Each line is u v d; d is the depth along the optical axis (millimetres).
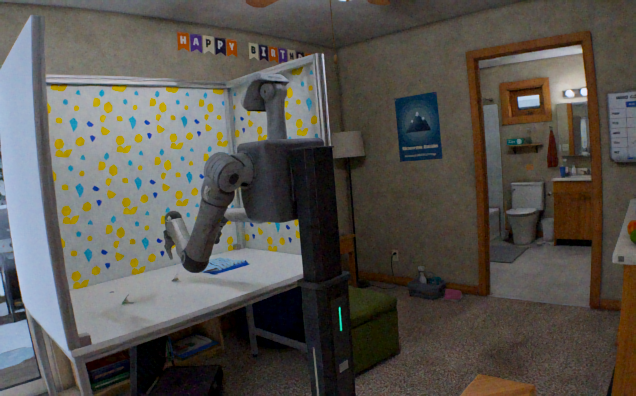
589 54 2740
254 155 1345
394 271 4222
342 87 4375
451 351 2635
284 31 3597
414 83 3805
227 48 3344
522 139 5478
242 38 3458
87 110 2029
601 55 2692
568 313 2934
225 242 2704
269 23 3336
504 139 5762
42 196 1177
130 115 2214
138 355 2107
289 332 2879
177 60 3013
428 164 3821
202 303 1682
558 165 5284
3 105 1573
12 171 1522
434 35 3596
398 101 3945
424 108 3770
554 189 4890
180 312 1584
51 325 1348
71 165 1974
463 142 3561
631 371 1263
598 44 2693
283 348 2906
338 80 4389
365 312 2458
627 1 2492
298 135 2338
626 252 1270
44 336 2319
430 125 3753
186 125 2485
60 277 1223
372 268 4407
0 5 2070
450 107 3598
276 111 1435
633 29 2503
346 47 4269
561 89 5115
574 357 2283
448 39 3512
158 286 1974
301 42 3980
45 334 2324
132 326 1448
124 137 2191
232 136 2706
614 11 2569
